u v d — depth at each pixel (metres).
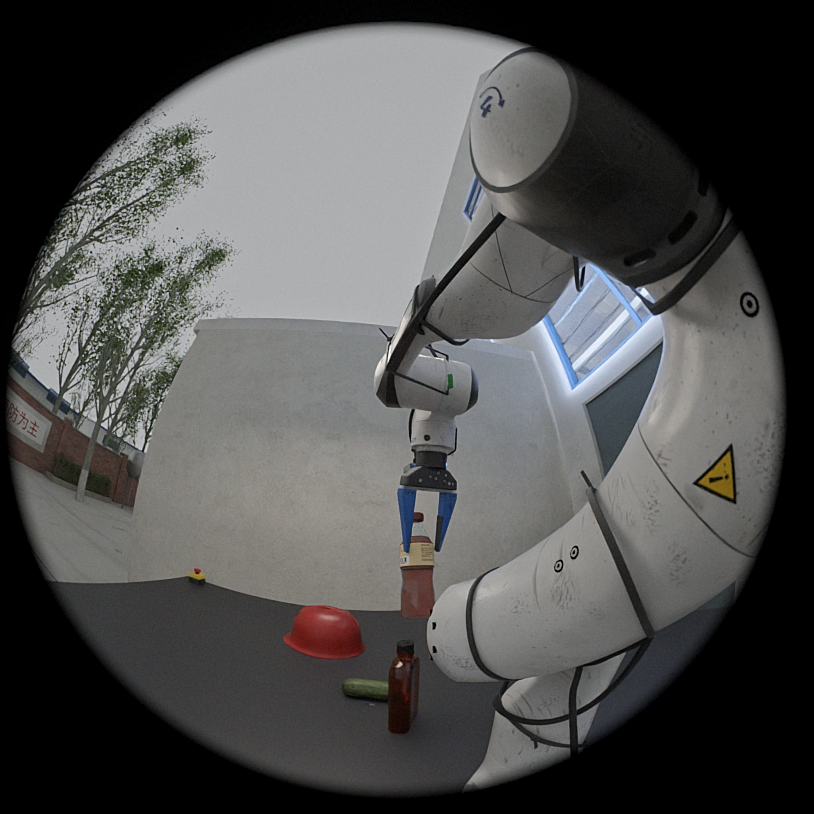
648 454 0.066
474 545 1.303
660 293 0.053
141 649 0.163
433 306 0.238
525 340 2.347
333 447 1.466
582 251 0.063
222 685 0.206
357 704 0.265
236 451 1.337
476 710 0.225
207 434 1.343
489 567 1.244
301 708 0.219
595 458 1.368
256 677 0.285
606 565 0.073
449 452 0.517
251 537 1.125
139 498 1.015
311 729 0.161
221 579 0.961
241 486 1.248
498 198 0.070
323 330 1.895
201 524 1.080
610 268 0.056
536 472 1.594
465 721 0.195
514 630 0.104
